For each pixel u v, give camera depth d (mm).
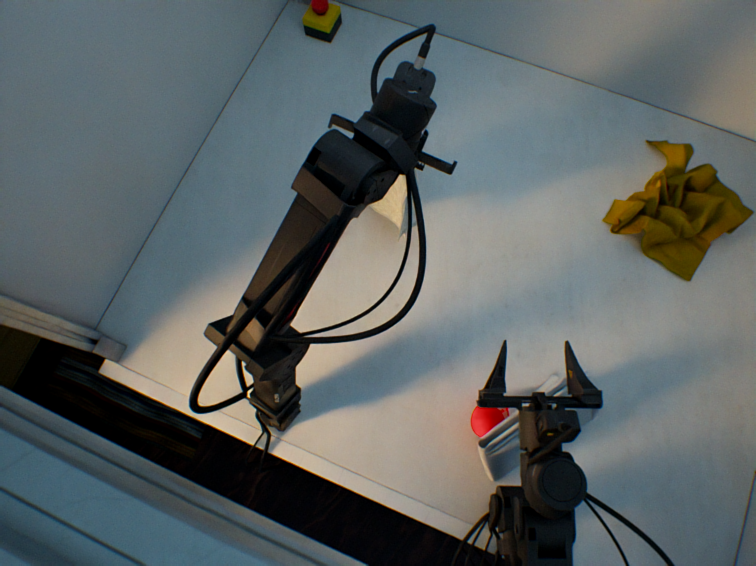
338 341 537
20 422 143
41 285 855
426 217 1096
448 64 1208
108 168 904
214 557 125
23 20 647
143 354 1024
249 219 1103
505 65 1204
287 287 544
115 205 959
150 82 921
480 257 1068
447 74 1199
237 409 990
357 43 1230
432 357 1011
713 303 1030
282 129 1166
